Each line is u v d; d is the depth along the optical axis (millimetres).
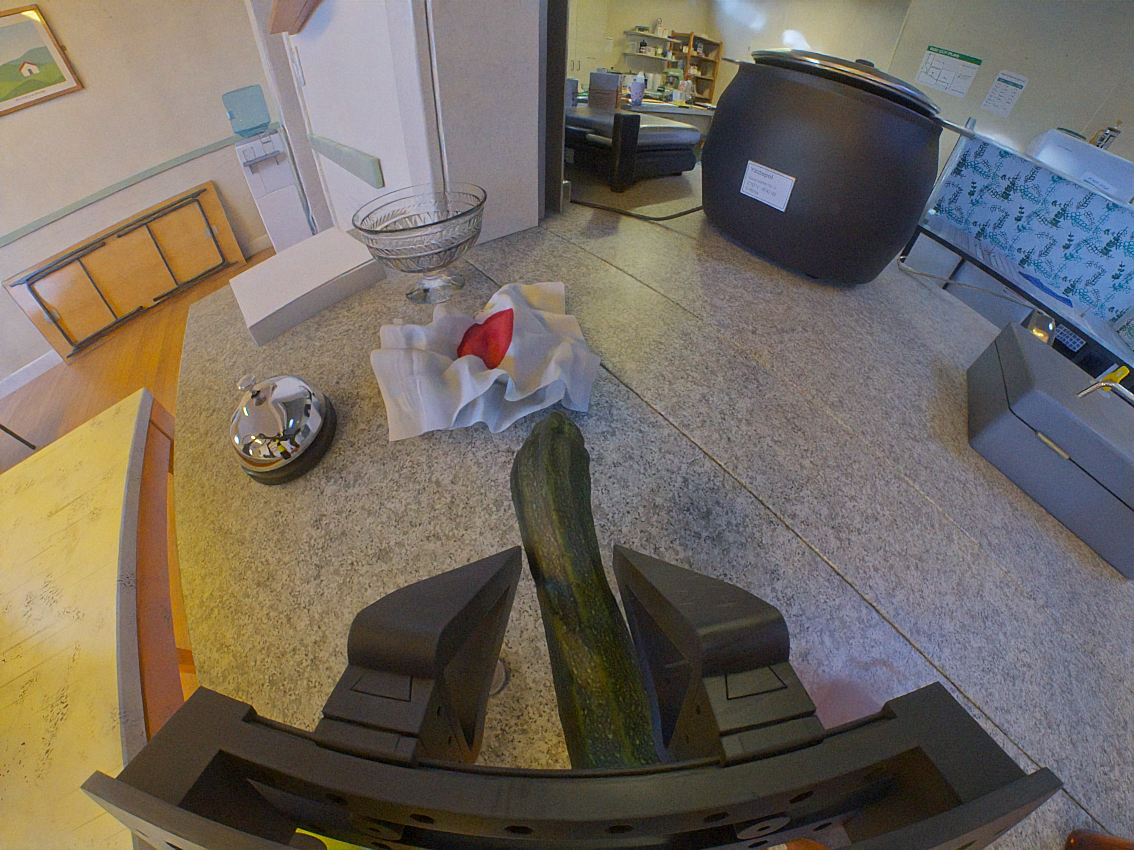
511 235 450
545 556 121
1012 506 208
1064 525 188
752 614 63
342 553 191
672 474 236
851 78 240
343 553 191
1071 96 965
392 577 186
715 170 407
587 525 130
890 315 395
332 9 353
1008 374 232
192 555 174
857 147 264
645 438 254
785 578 189
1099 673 110
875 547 197
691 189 635
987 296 1687
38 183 1028
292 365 291
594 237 452
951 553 188
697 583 85
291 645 153
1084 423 158
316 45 489
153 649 136
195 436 235
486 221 414
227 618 154
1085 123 973
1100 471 154
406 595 76
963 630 152
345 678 54
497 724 141
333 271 344
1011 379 223
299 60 650
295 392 216
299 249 389
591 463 240
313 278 337
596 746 87
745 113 327
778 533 208
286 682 139
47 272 1266
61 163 1073
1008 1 946
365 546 196
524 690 153
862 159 269
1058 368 208
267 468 200
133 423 214
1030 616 147
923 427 268
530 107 341
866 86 238
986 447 237
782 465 241
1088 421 160
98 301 1598
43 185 1054
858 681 145
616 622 112
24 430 1162
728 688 53
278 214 1988
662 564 104
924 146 247
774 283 409
